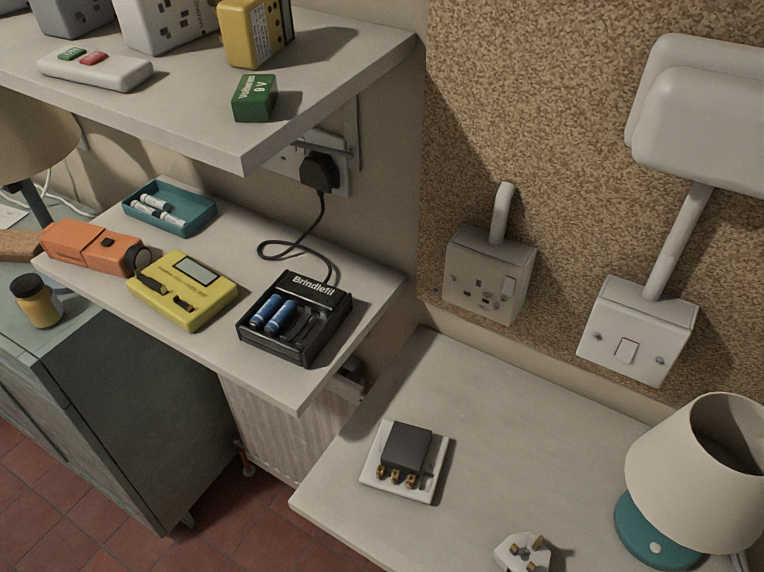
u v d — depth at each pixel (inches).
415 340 31.07
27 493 61.26
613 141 18.67
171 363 45.69
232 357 26.02
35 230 43.57
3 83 19.66
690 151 15.01
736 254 18.82
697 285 20.31
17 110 29.57
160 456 49.04
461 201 23.79
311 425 42.46
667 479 19.01
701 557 22.79
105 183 42.25
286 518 58.84
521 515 24.13
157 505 51.39
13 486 61.87
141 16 18.57
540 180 21.09
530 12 17.53
